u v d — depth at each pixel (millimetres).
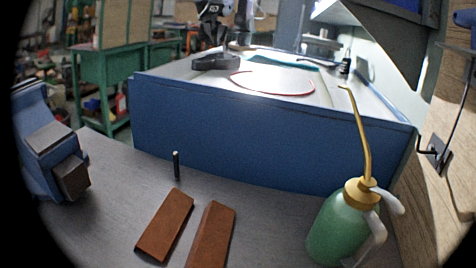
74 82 1561
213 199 338
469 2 168
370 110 430
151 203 298
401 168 371
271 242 270
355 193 215
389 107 467
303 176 424
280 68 683
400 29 334
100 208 251
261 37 6363
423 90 343
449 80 232
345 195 222
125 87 1939
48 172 187
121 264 178
